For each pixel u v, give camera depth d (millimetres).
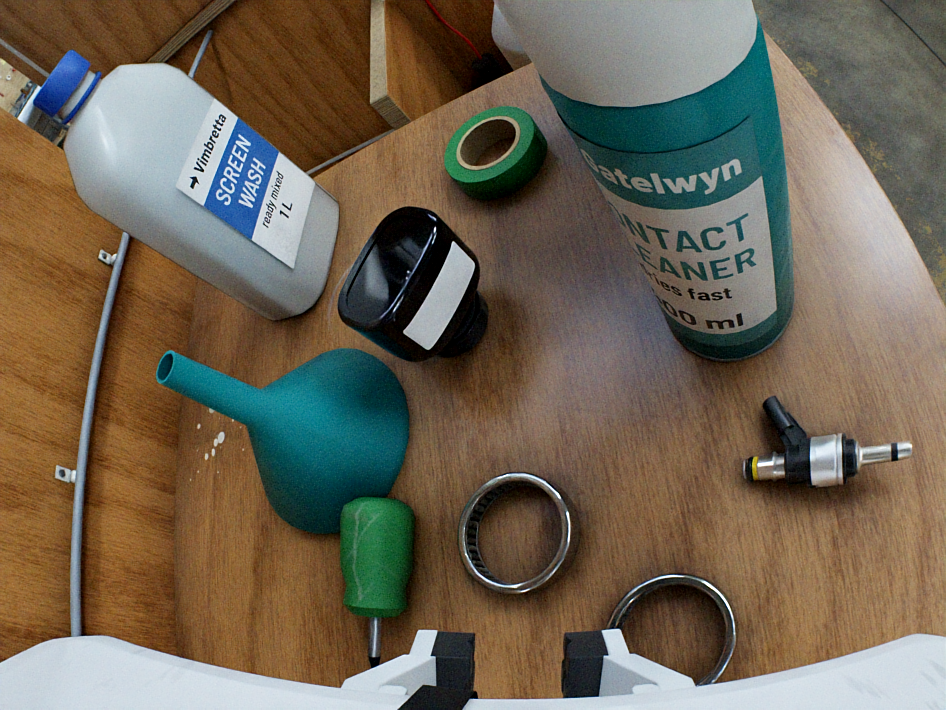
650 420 250
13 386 301
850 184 232
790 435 204
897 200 905
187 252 320
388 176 406
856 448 180
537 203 328
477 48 648
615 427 257
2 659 221
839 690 73
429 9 590
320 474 295
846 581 178
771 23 1210
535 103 361
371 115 725
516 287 314
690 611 209
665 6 93
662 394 251
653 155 132
